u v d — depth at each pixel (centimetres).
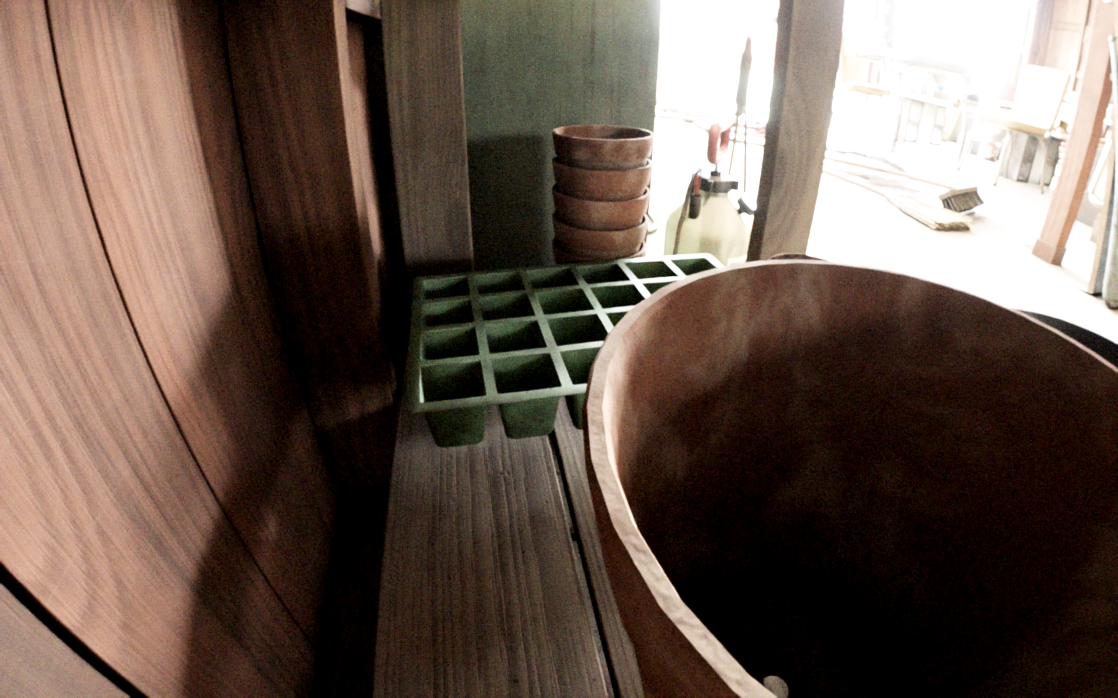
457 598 31.4
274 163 36.8
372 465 54.1
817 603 18.0
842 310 15.4
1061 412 10.9
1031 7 467.1
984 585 12.2
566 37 61.3
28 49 13.3
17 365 13.8
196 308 29.1
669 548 15.9
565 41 61.6
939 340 14.2
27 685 10.9
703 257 56.1
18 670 10.8
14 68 12.7
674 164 230.5
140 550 19.9
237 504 31.7
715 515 17.4
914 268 128.8
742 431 16.6
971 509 13.4
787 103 59.9
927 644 13.6
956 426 14.1
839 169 244.0
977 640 11.5
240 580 29.5
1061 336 11.1
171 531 22.9
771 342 15.7
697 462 15.9
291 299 42.9
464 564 33.9
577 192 52.7
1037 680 8.3
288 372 45.1
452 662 27.4
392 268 106.7
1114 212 99.6
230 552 29.0
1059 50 482.3
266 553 34.8
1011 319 12.4
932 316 14.2
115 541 18.2
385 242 102.6
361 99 81.7
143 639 18.2
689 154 254.4
